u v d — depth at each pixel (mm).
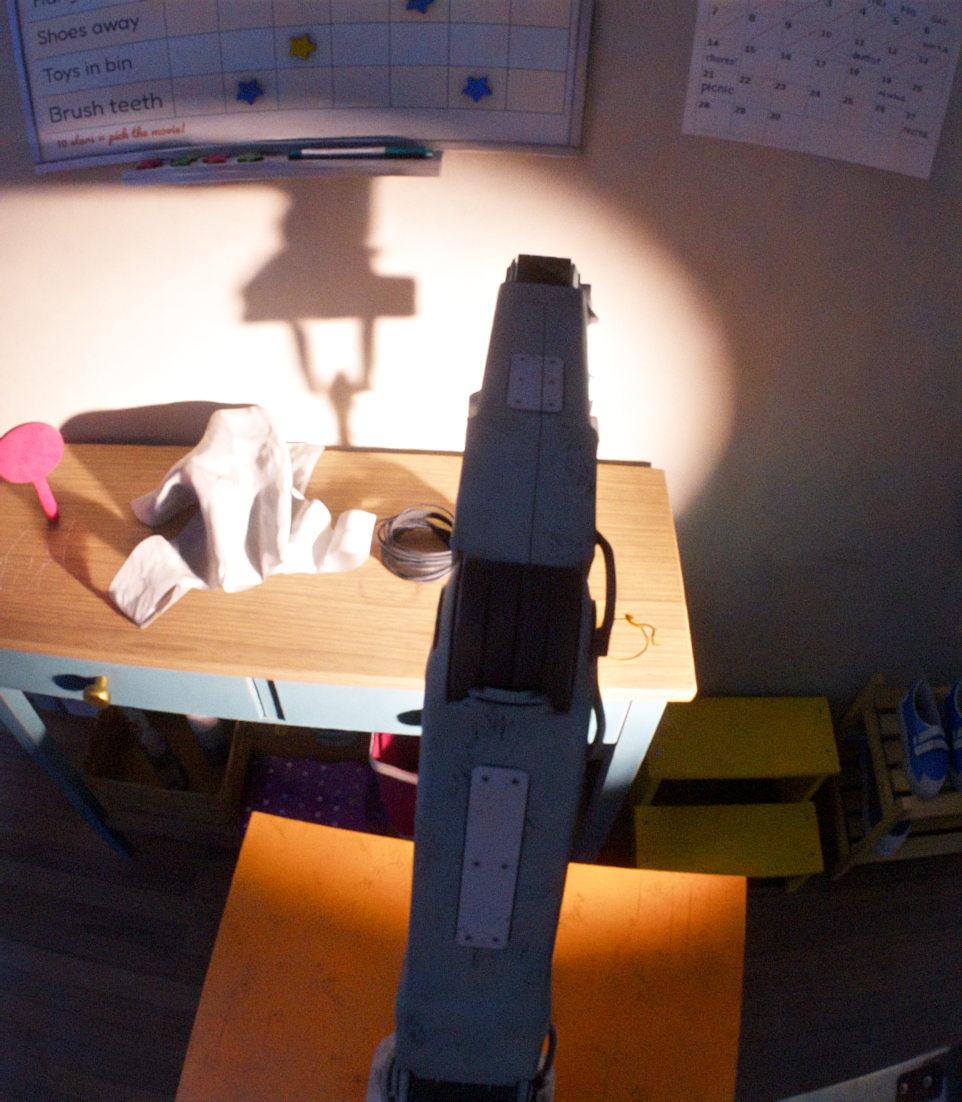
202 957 1312
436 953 438
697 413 1010
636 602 908
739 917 794
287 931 776
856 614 1287
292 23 669
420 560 895
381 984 744
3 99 711
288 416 1043
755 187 784
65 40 661
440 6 657
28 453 875
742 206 802
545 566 417
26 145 756
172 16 655
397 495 1006
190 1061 667
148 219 836
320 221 842
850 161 744
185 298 915
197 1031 691
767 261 848
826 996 1270
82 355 974
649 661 856
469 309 920
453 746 413
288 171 741
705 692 1463
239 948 759
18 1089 1070
